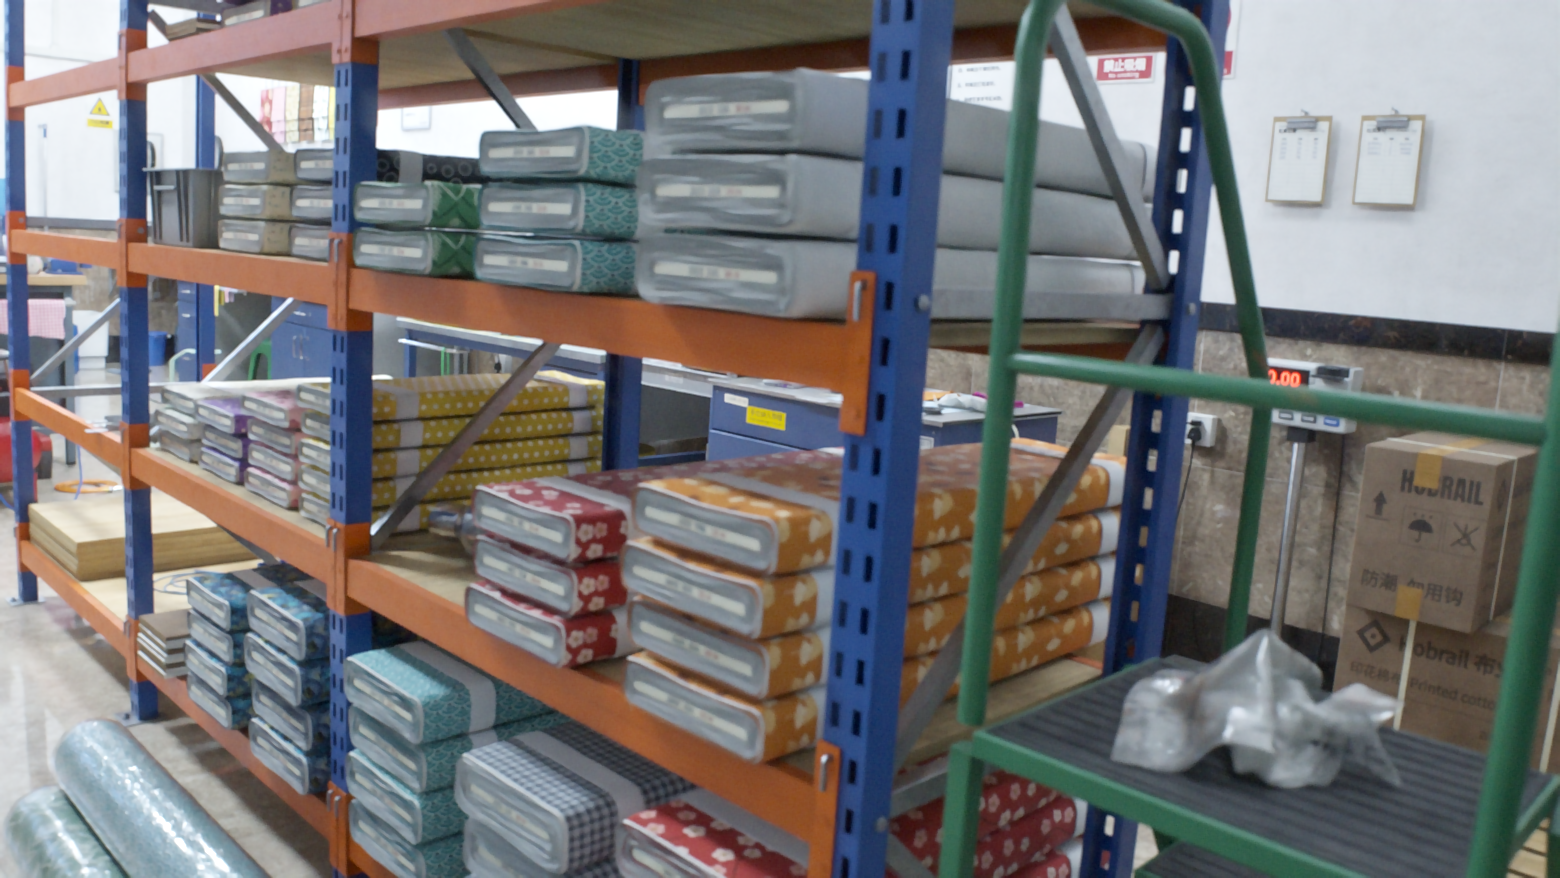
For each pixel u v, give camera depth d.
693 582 1.252
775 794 1.219
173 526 3.303
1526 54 2.842
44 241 3.039
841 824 1.157
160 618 2.599
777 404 3.506
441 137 6.409
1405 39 3.038
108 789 1.882
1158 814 0.923
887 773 1.158
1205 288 3.476
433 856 1.736
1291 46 3.248
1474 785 0.976
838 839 1.161
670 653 1.305
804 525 1.200
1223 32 1.416
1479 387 2.956
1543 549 0.726
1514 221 2.891
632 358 2.227
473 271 1.646
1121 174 1.332
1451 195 2.989
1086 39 1.513
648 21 1.735
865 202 1.085
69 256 2.879
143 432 2.636
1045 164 1.382
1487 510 2.369
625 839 1.379
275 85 7.793
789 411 3.473
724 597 1.337
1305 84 3.230
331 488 1.899
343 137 1.796
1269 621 3.377
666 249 1.253
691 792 1.451
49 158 8.542
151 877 1.694
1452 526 2.418
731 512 1.216
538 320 1.460
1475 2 2.913
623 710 1.391
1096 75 3.672
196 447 2.499
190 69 2.234
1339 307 3.209
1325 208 3.217
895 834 1.384
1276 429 3.335
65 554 3.171
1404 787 0.967
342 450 1.862
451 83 2.586
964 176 1.358
